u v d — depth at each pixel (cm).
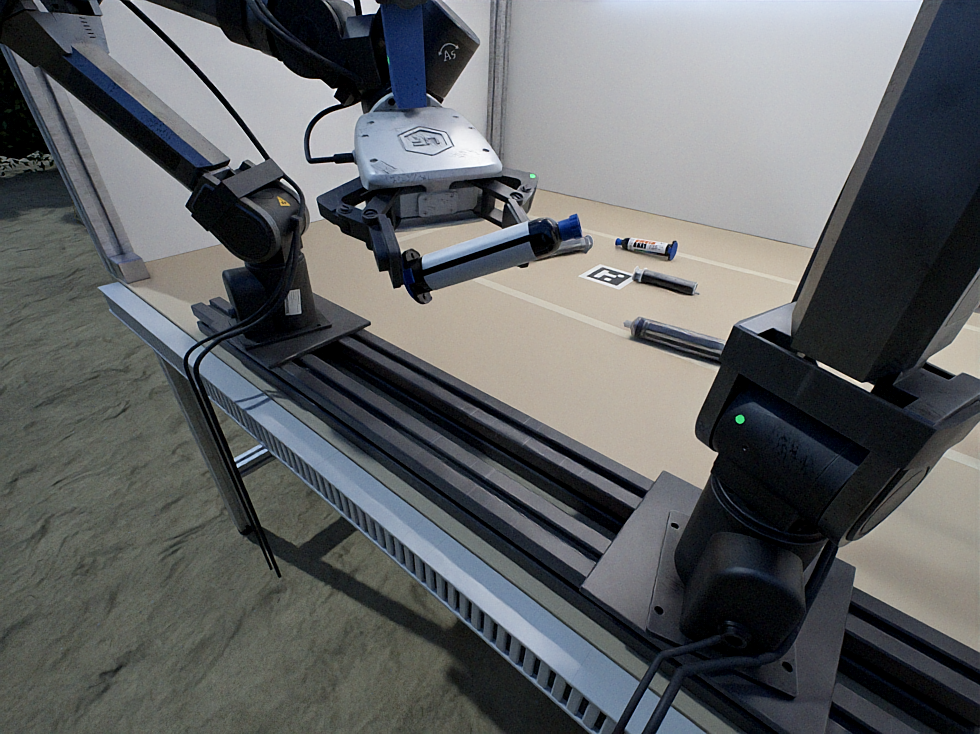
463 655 97.3
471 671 94.8
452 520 39.3
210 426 55.6
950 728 27.1
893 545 38.6
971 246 14.4
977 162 13.3
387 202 31.6
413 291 31.7
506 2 117.2
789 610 22.4
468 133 35.3
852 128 87.8
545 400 53.3
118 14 67.4
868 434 18.2
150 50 71.6
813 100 89.6
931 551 38.3
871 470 18.4
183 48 74.6
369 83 38.2
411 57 33.7
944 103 13.5
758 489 23.9
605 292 78.1
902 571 36.7
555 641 31.7
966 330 70.9
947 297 15.5
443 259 30.5
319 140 97.7
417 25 32.8
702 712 28.3
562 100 120.5
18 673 92.2
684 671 24.6
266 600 105.9
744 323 22.2
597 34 108.5
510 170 36.6
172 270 79.8
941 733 27.6
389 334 64.4
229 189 43.8
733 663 24.6
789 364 20.3
